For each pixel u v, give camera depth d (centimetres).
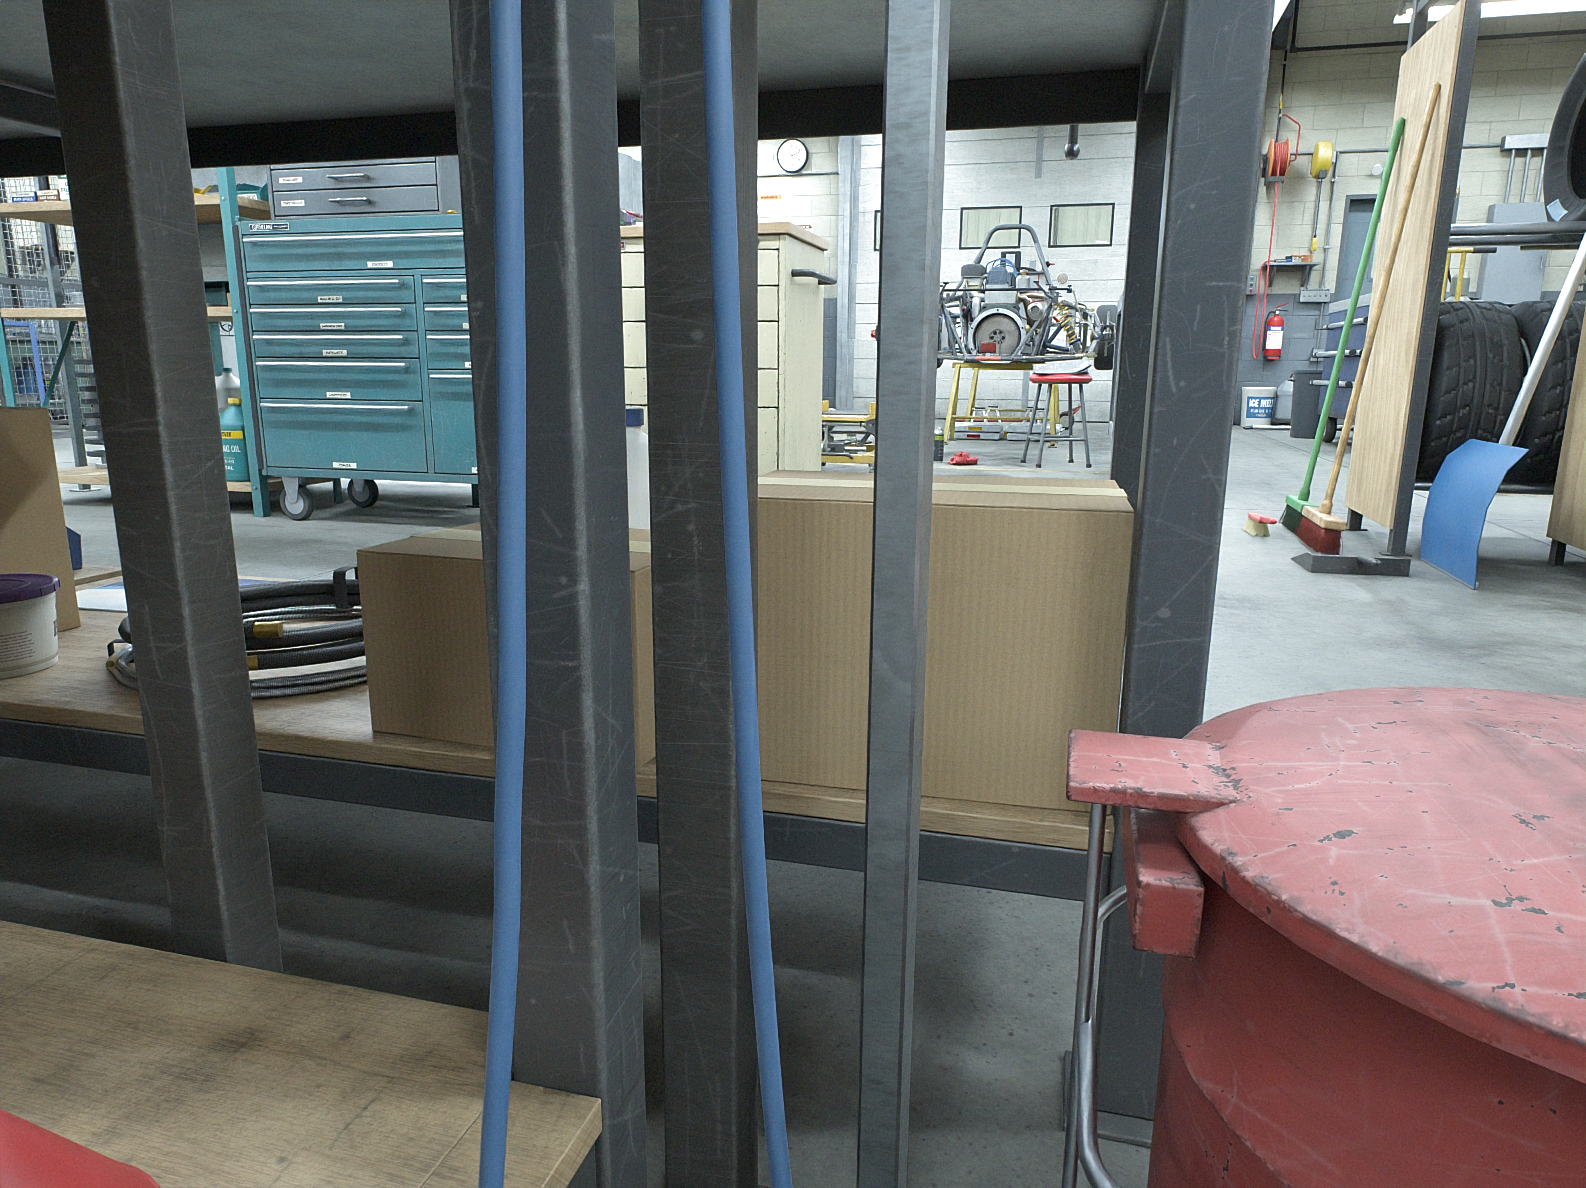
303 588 124.8
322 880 110.9
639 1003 53.1
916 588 51.1
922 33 45.5
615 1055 50.5
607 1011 49.2
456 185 336.5
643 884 110.6
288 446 348.6
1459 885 29.1
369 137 153.5
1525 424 296.0
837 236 1067.8
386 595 86.7
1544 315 294.5
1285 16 902.8
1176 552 66.5
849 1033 86.2
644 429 314.7
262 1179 44.4
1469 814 32.4
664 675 53.6
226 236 346.2
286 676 100.8
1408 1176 28.6
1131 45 116.3
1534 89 888.3
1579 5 769.3
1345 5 910.9
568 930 48.0
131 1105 48.8
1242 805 35.4
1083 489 80.7
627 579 48.2
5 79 133.9
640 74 47.4
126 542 61.1
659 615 52.9
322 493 434.4
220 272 400.0
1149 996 73.4
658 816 55.5
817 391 337.5
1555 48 878.5
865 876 55.2
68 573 122.9
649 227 48.7
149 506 60.0
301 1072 51.1
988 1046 84.7
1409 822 32.5
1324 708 43.8
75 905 105.5
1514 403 290.4
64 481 387.3
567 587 44.2
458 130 41.2
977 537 72.3
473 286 42.4
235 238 336.1
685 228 48.3
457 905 106.0
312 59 124.1
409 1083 50.4
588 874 47.1
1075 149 138.8
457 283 319.6
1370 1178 29.5
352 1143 46.5
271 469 352.6
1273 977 32.2
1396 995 27.4
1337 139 934.0
